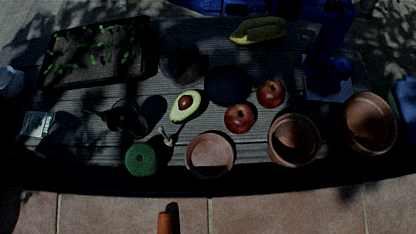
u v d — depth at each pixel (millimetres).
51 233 327
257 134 542
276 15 369
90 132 543
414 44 1764
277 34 608
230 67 596
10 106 570
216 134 515
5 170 498
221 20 672
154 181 501
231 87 585
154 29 660
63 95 582
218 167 507
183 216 346
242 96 576
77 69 565
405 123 921
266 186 498
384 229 329
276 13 366
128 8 1854
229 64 591
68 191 402
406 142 870
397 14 1909
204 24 666
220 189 496
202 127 549
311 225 339
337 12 357
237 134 542
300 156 480
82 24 1801
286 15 364
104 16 1827
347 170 507
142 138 538
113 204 351
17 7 1976
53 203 347
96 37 604
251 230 339
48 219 336
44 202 347
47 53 579
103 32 573
